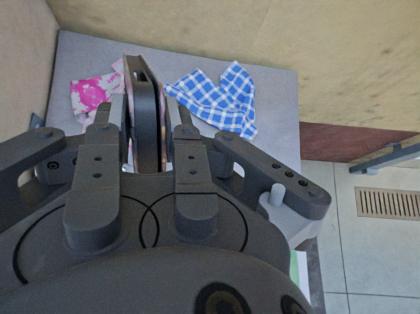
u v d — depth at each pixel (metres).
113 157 0.096
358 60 0.720
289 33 0.629
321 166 1.559
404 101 0.922
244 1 0.552
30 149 0.102
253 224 0.087
